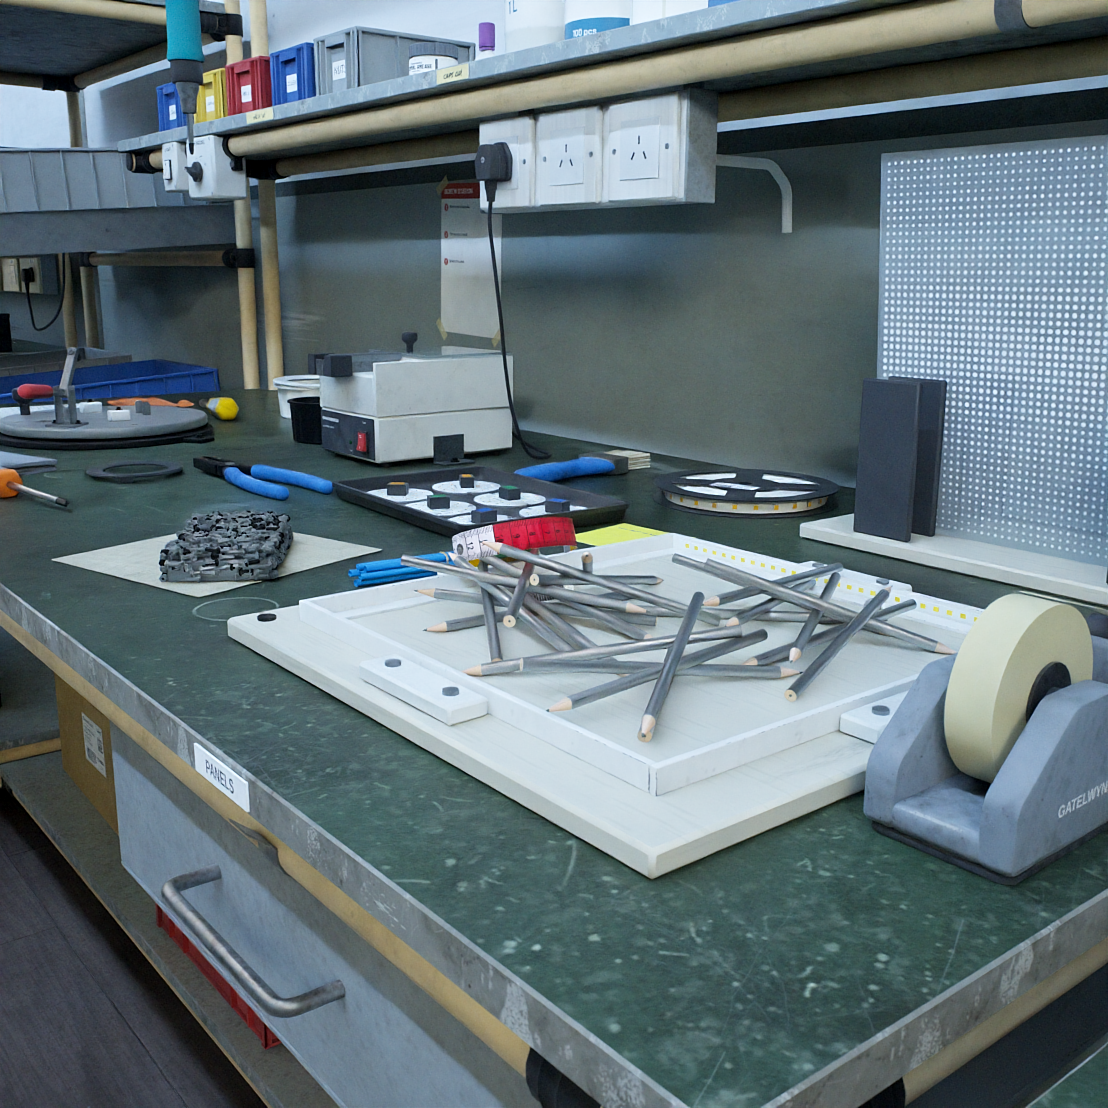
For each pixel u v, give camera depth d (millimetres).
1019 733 435
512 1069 403
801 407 1255
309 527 974
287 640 639
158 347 2665
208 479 1191
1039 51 930
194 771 570
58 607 741
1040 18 718
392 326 1873
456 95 1185
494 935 380
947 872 421
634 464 1264
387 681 557
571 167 1100
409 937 406
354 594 691
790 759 488
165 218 2067
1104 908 409
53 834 1675
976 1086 517
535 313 1586
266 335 2063
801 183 1214
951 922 389
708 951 371
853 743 505
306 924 523
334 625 643
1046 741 413
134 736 633
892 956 369
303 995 492
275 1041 1206
